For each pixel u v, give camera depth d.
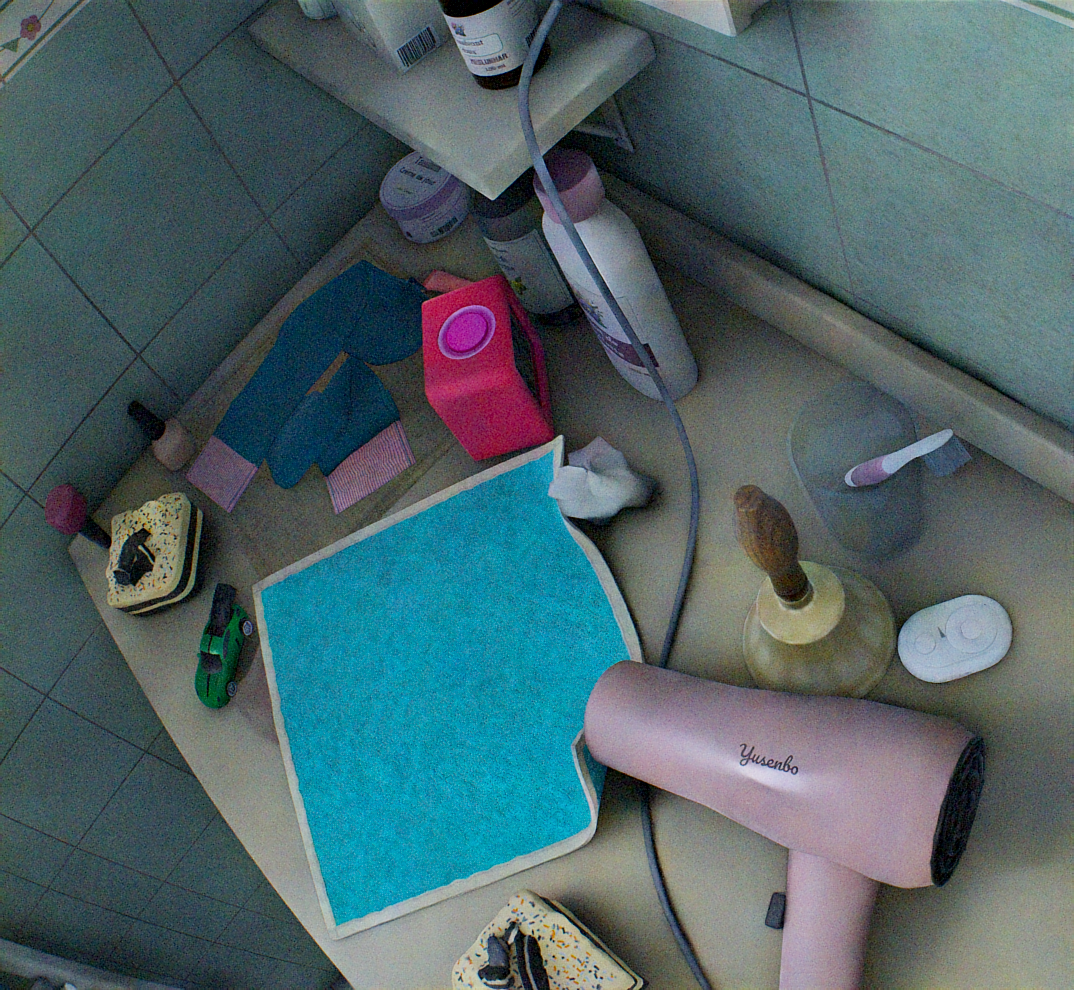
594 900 0.510
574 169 0.545
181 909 0.913
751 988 0.480
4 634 0.632
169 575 0.593
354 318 0.736
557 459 0.647
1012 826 0.517
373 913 0.506
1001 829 0.516
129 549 0.595
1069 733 0.540
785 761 0.468
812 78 0.491
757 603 0.540
